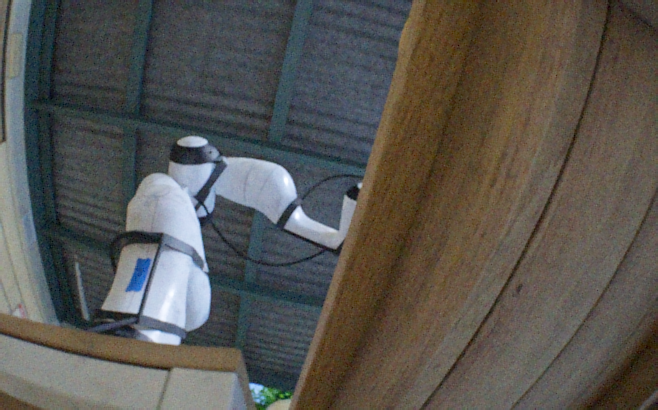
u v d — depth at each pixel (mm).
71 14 1577
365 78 1718
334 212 2015
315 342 353
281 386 2498
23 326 166
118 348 165
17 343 154
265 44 1669
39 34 1543
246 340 2485
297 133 1840
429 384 375
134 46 1620
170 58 1708
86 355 161
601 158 257
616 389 430
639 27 203
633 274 320
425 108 243
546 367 381
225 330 2445
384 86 1730
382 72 1696
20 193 1797
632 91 229
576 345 367
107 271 2303
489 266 302
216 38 1656
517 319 334
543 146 254
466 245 192
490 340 346
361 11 1579
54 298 2283
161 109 1810
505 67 174
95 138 1893
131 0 1564
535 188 269
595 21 207
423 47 225
